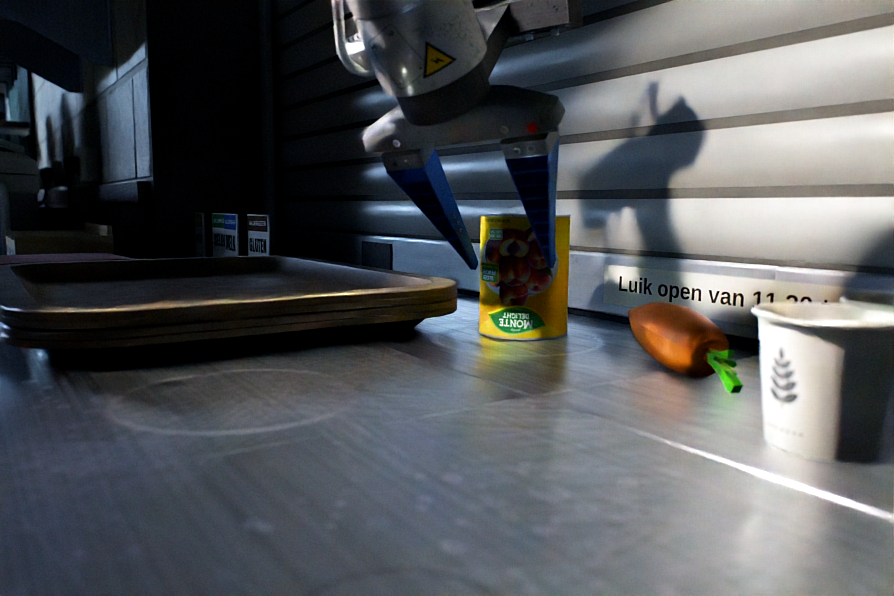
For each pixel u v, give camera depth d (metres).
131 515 0.250
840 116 0.494
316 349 0.541
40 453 0.311
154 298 0.664
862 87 0.477
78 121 1.939
